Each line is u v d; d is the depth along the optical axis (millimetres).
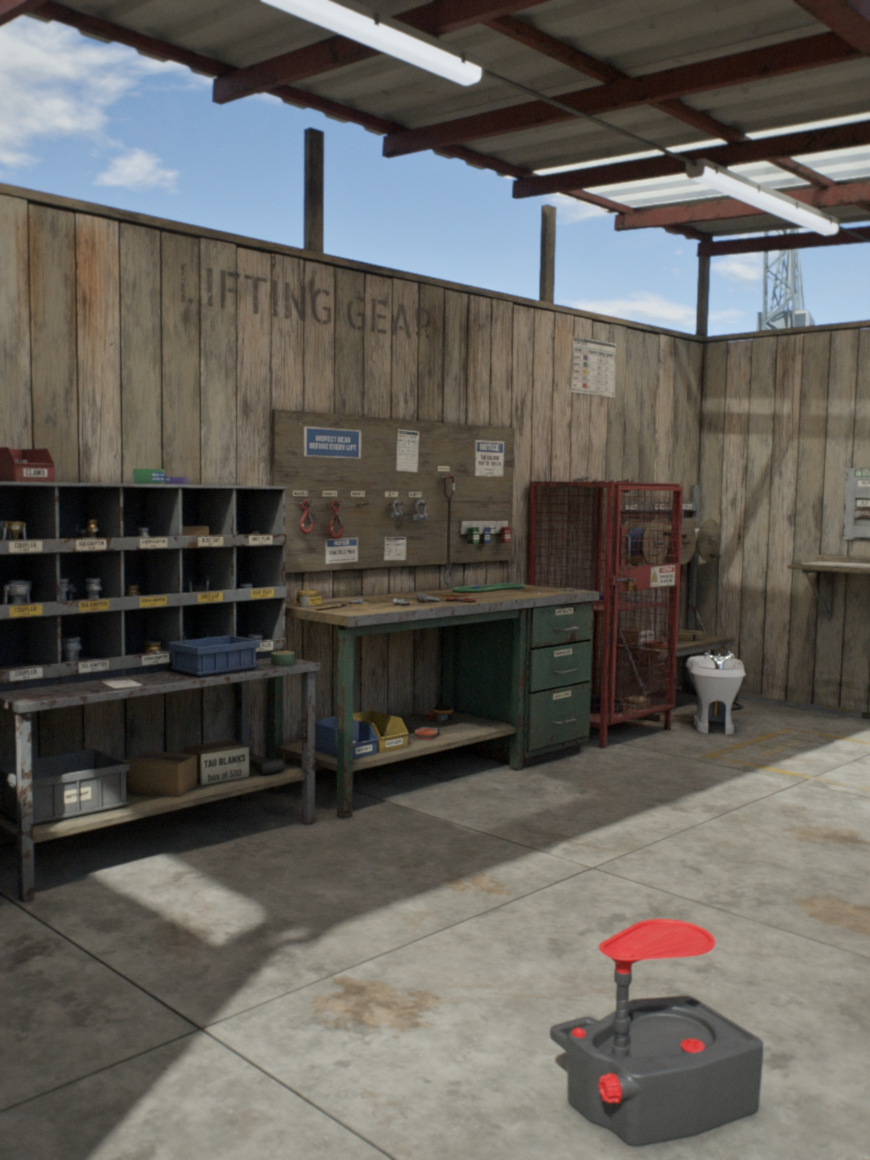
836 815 4738
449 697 5730
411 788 5062
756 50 3888
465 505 5771
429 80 4691
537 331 6146
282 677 4905
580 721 5716
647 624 7213
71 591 4060
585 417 6537
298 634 5054
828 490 6871
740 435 7291
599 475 6688
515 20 3879
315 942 3333
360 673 5371
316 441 4999
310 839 4306
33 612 3772
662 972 3161
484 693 5602
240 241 4655
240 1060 2641
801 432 6979
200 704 4690
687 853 4208
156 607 4344
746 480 7293
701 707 6409
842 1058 2694
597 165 5922
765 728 6478
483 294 5796
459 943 3341
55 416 4112
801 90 4539
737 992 3042
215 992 2994
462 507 5756
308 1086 2531
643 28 3927
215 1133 2342
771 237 7078
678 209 6427
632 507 6871
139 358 4349
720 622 7480
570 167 5895
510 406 6027
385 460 5324
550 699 5511
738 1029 2506
